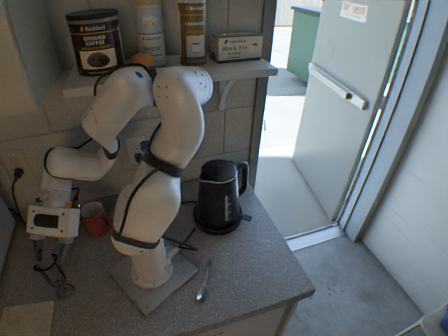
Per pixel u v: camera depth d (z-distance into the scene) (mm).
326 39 2000
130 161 1011
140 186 487
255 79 981
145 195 482
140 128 953
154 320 686
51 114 826
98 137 561
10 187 918
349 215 1988
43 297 718
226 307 719
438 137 1317
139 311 704
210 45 783
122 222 501
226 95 945
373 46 1496
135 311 703
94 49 616
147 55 655
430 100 1322
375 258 1886
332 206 2123
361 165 1806
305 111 2478
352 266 1837
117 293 743
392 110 1473
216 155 1129
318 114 2242
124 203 581
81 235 907
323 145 2200
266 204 2336
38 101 539
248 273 804
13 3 441
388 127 1538
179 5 648
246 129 1099
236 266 823
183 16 656
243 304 726
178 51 841
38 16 591
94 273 791
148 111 926
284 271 810
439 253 1396
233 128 1076
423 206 1469
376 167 1681
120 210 570
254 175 1251
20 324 644
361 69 1633
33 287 740
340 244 1994
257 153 1178
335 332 1476
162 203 489
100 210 930
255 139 1129
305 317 1555
